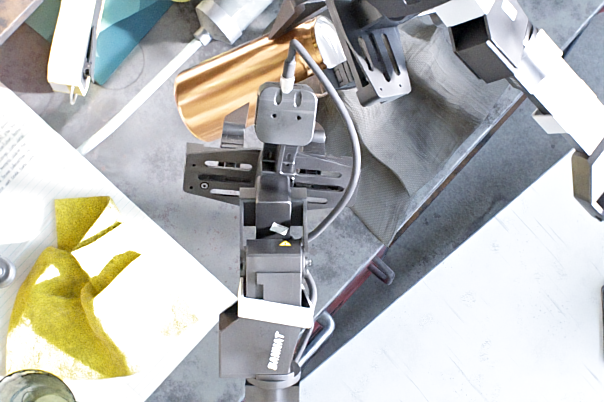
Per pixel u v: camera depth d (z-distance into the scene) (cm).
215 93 148.8
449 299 183.5
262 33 177.0
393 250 264.0
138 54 176.7
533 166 266.0
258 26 177.1
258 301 128.6
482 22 132.8
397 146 174.3
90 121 175.6
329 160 136.4
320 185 139.9
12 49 176.8
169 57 176.6
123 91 176.1
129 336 167.9
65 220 173.4
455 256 184.3
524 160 266.2
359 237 173.7
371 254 173.4
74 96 173.3
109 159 175.0
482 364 182.5
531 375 182.3
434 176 173.8
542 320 183.2
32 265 173.1
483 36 131.5
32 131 175.2
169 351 171.7
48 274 170.0
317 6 144.1
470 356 182.6
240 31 173.5
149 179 174.6
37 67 176.5
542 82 138.2
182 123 175.5
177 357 171.6
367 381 182.2
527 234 184.6
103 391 171.1
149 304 170.1
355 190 138.5
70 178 174.5
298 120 129.7
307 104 129.5
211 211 174.1
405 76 139.5
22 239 173.5
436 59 173.4
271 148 131.9
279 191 131.2
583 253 184.3
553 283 183.8
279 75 146.1
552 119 140.3
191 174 136.7
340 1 137.3
